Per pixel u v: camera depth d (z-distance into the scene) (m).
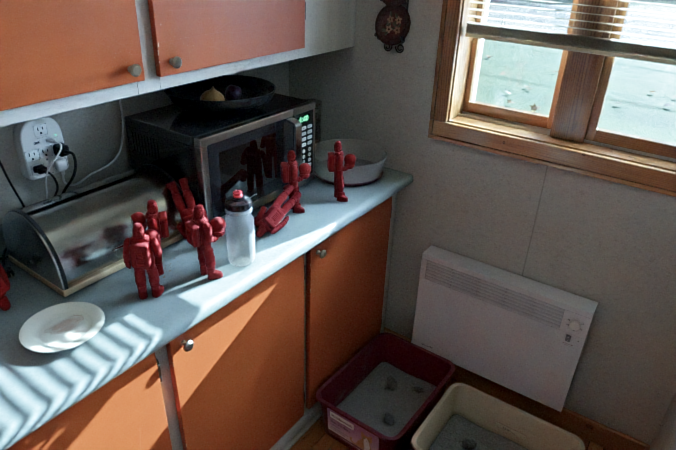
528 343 1.848
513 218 1.802
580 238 1.692
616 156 1.543
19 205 1.393
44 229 1.210
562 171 1.647
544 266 1.801
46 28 1.003
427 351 2.086
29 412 0.932
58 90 1.058
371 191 1.826
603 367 1.810
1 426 0.902
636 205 1.556
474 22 1.673
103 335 1.124
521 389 1.938
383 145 1.999
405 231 2.089
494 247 1.886
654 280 1.605
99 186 1.366
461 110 1.870
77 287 1.251
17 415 0.925
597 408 1.882
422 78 1.805
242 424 1.580
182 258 1.407
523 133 1.705
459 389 1.942
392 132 1.955
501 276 1.845
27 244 1.250
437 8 1.684
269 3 1.471
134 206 1.372
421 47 1.766
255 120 1.539
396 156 1.984
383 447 1.740
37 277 1.286
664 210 1.516
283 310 1.580
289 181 1.610
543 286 1.797
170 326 1.159
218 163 1.461
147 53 1.224
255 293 1.438
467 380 2.171
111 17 1.105
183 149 1.432
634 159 1.525
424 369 2.111
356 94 1.984
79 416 1.061
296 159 1.682
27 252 1.269
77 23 1.049
